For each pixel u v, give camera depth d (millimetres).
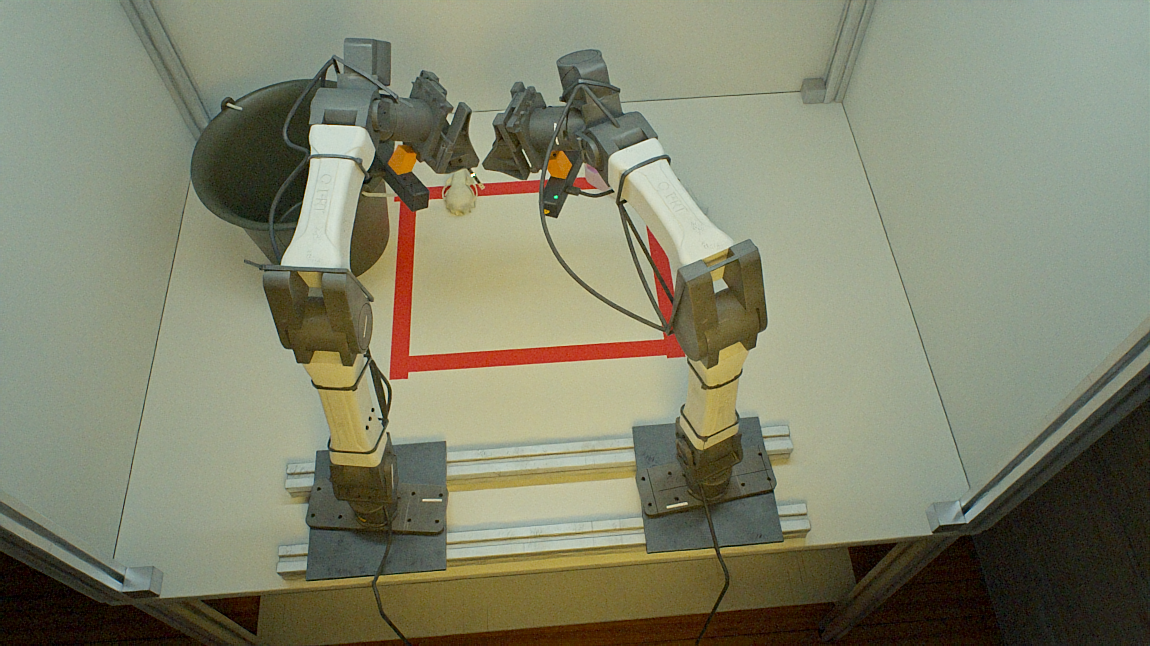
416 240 1571
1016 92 1108
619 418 1381
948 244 1330
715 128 1711
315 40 1559
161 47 1494
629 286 1515
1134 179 897
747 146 1686
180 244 1570
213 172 1386
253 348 1454
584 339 1459
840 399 1396
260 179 1519
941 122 1323
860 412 1384
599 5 1546
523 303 1497
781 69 1710
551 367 1431
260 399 1403
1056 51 1015
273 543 1278
